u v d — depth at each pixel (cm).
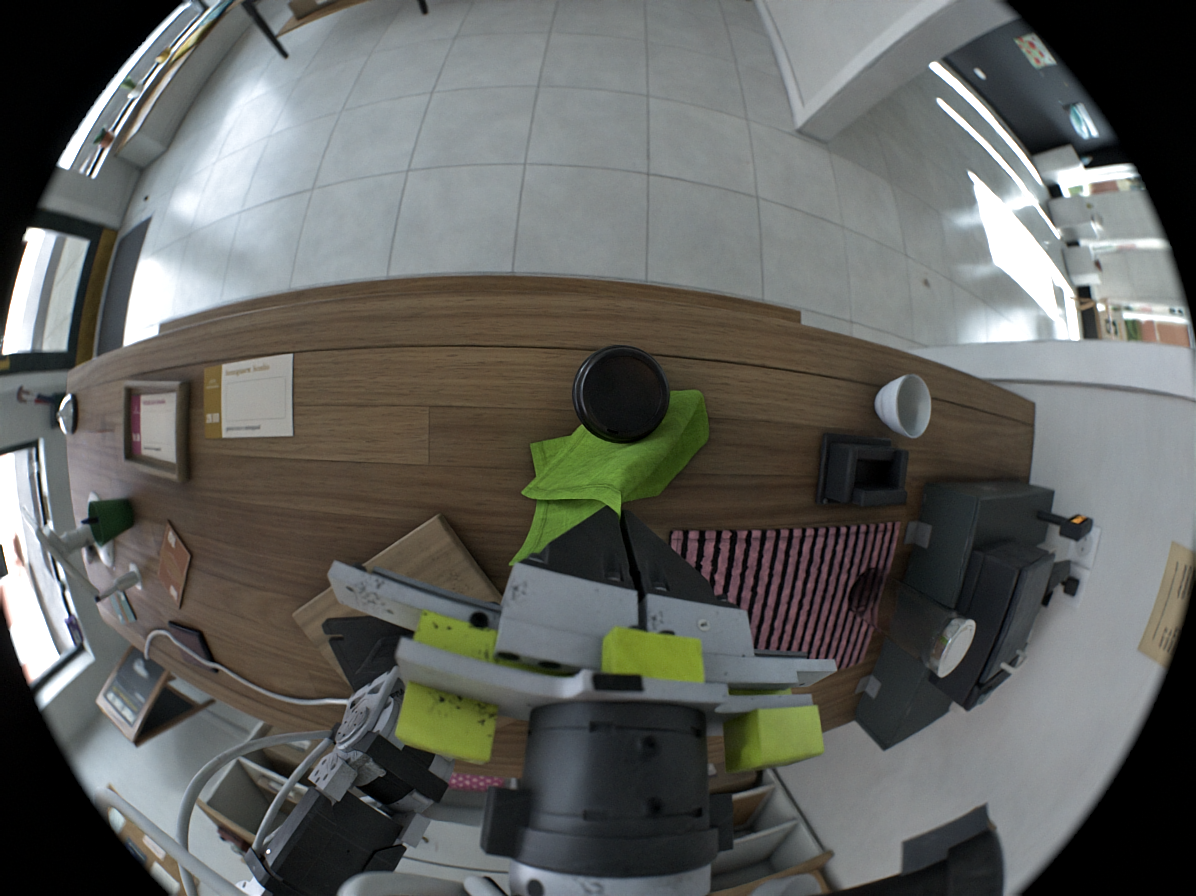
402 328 33.0
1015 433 44.8
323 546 34.6
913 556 42.6
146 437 28.4
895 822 52.9
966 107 125.4
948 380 40.6
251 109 85.5
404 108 103.1
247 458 32.3
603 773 7.6
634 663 9.7
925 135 126.2
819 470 39.2
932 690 35.8
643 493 36.0
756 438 38.0
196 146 80.6
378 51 93.2
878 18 41.1
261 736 105.4
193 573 32.5
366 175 106.5
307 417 32.8
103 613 28.5
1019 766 23.8
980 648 27.1
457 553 34.6
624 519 18.4
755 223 125.0
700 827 6.9
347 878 9.8
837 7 54.7
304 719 36.9
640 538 16.9
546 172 115.1
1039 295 153.8
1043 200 149.2
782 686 11.7
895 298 135.5
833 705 45.6
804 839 84.3
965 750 44.3
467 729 9.6
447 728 9.4
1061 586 33.3
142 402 27.7
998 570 27.4
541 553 13.9
